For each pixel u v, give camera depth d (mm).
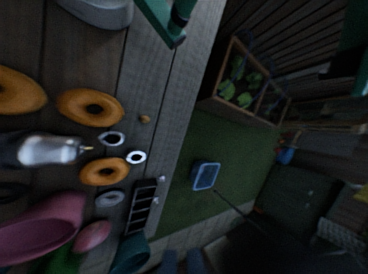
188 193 1677
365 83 85
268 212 3034
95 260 1216
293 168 2982
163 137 321
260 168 2832
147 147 305
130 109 256
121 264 301
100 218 299
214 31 302
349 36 82
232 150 1930
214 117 1473
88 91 187
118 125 254
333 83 1122
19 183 200
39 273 216
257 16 647
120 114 225
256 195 3317
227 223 2825
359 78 84
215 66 826
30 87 159
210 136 1544
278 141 2897
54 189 230
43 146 153
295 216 2568
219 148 1728
